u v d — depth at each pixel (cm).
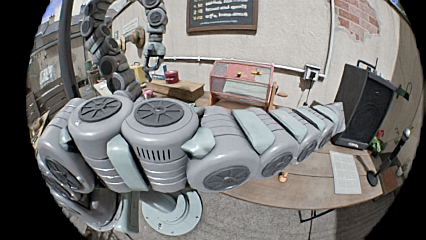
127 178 7.3
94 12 17.3
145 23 107.4
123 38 133.0
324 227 29.0
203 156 9.4
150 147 7.6
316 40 58.6
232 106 74.9
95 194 6.7
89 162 5.1
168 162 9.2
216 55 92.6
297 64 71.2
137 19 109.0
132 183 7.8
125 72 35.9
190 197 71.3
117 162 6.4
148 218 44.1
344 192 17.7
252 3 64.1
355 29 39.1
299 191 25.7
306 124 16.5
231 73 57.8
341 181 22.6
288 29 64.0
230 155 9.5
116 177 7.1
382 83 18.5
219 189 11.2
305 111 20.9
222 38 84.7
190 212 58.8
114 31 145.6
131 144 7.5
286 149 12.2
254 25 70.2
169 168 9.3
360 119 30.8
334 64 58.5
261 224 51.9
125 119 8.4
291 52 69.8
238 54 85.5
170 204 49.9
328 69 62.1
